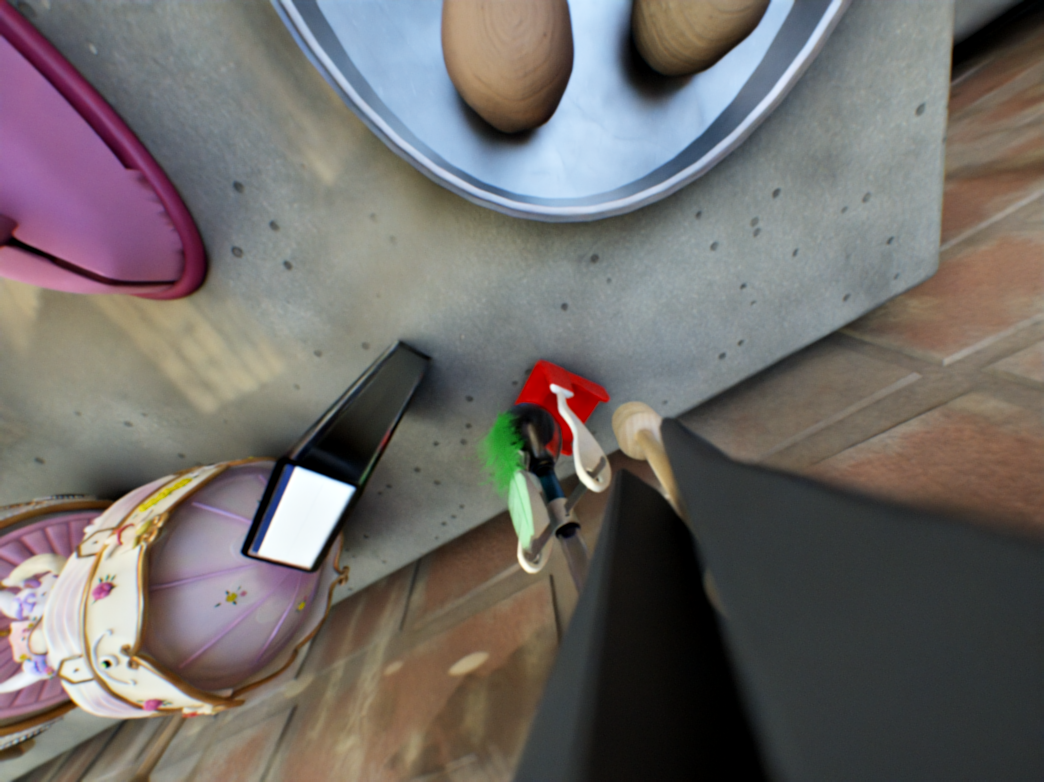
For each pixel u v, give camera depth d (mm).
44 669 126
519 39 88
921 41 126
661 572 52
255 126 120
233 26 107
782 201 150
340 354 167
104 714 115
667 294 167
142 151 118
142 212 118
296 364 167
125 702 113
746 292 171
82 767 369
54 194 98
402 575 292
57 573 131
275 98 117
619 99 124
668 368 190
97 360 157
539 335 172
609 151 132
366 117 106
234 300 149
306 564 98
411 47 112
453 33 91
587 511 226
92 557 115
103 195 107
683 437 52
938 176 151
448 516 235
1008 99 301
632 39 116
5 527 147
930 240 166
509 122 109
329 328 160
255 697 284
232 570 134
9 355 152
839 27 122
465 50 91
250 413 179
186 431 181
